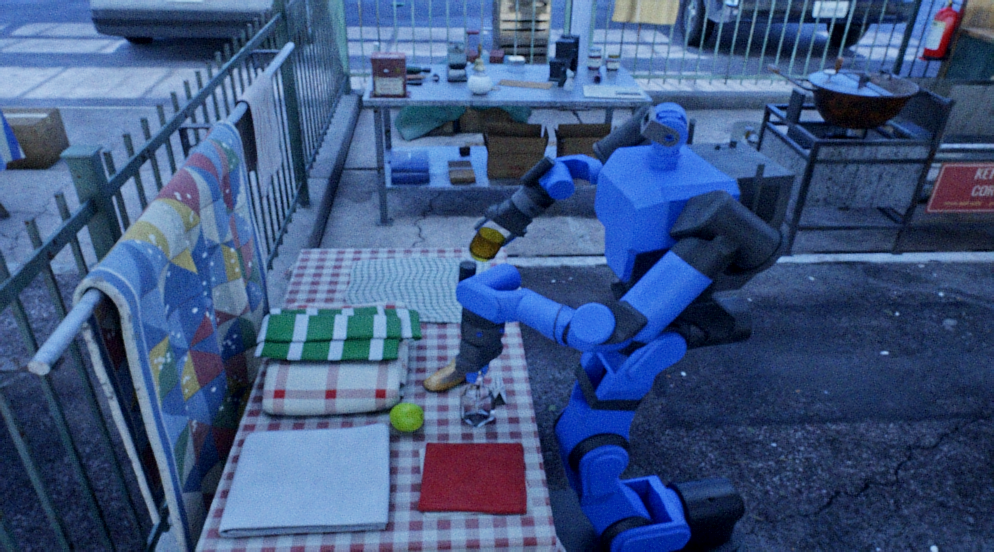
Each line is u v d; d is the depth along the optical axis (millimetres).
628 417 1725
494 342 1547
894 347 3236
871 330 3351
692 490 2005
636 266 1460
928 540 2305
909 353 3199
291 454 1553
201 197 1700
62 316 1488
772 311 3474
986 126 3720
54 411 1459
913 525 2357
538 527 1420
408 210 4370
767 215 1444
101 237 1653
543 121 5928
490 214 1980
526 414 1709
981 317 3472
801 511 2397
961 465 2602
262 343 1725
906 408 2871
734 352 3172
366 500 1440
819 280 3747
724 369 3064
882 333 3332
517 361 1889
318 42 4720
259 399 1732
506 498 1473
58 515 1453
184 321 1581
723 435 2708
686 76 6246
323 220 4195
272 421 1666
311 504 1434
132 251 1360
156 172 1989
